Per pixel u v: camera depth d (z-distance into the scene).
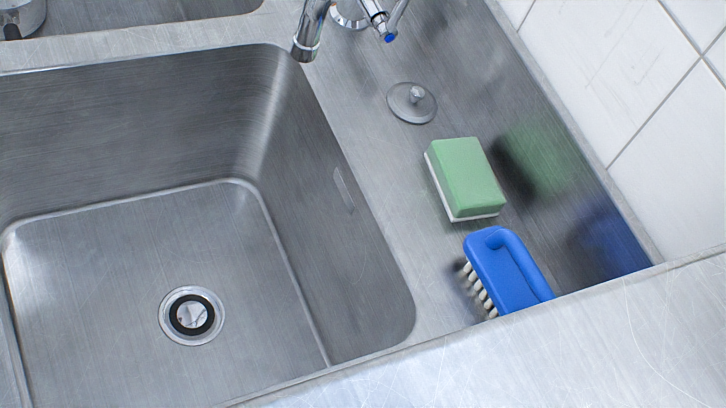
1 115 0.951
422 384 0.333
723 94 0.715
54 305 1.066
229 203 1.224
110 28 1.348
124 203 1.176
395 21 0.996
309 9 0.710
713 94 0.724
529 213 0.970
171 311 1.104
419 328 0.869
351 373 0.328
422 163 0.996
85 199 1.143
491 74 0.981
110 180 1.133
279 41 1.045
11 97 0.935
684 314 0.390
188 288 1.128
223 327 1.112
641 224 0.836
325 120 1.000
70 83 0.956
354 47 1.075
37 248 1.103
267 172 1.202
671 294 0.395
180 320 1.098
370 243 0.955
